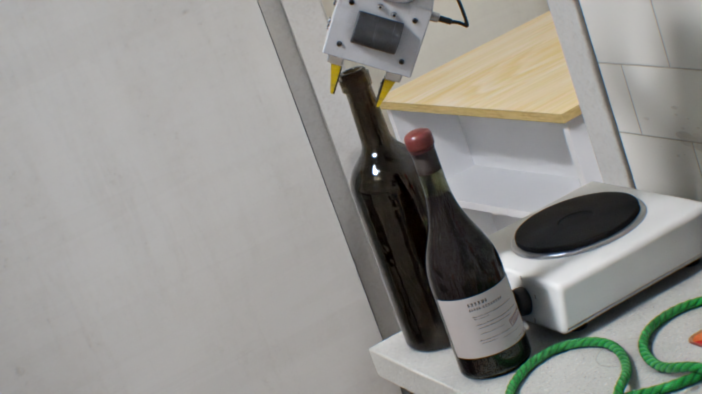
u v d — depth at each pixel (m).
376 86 3.223
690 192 1.939
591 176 2.514
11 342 2.762
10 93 2.706
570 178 2.792
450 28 3.285
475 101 2.698
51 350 2.797
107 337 2.841
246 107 2.909
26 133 2.727
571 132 2.484
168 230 2.869
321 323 3.038
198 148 2.876
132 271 2.847
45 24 2.719
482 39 3.324
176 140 2.855
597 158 2.085
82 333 2.819
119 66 2.788
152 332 2.880
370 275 3.143
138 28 2.796
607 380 1.596
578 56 2.015
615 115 2.012
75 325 2.811
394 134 3.256
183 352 2.913
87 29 2.754
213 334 2.936
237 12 2.878
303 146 2.973
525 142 2.873
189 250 2.893
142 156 2.829
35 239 2.758
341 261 3.041
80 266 2.802
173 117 2.846
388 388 3.125
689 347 1.604
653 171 1.991
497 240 1.887
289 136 2.957
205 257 2.909
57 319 2.795
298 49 3.004
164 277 2.877
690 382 1.523
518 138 2.887
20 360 2.773
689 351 1.595
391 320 3.178
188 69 2.848
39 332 2.783
